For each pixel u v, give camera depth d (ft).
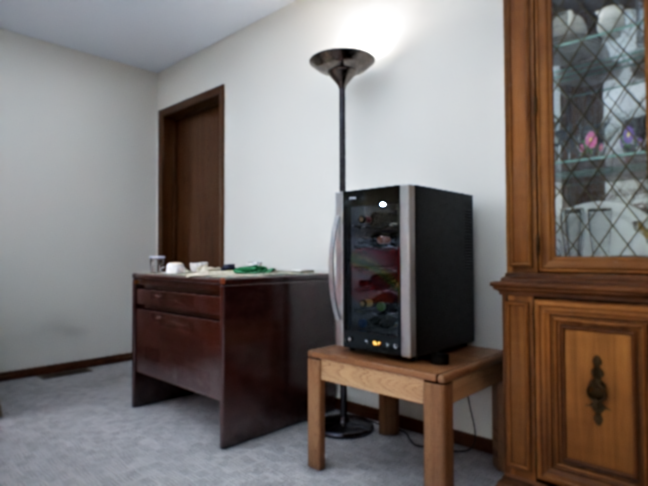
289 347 8.042
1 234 11.012
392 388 5.622
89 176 12.440
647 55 4.692
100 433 7.736
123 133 13.108
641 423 4.538
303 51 9.723
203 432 7.765
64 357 11.917
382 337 5.985
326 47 9.288
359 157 8.681
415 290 5.836
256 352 7.539
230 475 6.252
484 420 6.998
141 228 13.418
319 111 9.386
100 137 12.662
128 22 10.831
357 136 8.721
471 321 6.822
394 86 8.186
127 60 12.949
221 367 7.108
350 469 6.414
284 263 10.000
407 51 8.019
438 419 5.171
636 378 4.558
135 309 9.071
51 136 11.811
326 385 8.667
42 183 11.645
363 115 8.635
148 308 8.891
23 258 11.320
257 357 7.551
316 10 9.491
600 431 4.764
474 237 7.153
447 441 5.187
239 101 11.152
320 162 9.344
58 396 9.767
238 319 7.304
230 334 7.193
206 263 8.854
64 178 12.005
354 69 7.952
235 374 7.243
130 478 6.177
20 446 7.222
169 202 13.620
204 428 7.944
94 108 12.567
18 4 10.037
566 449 4.969
